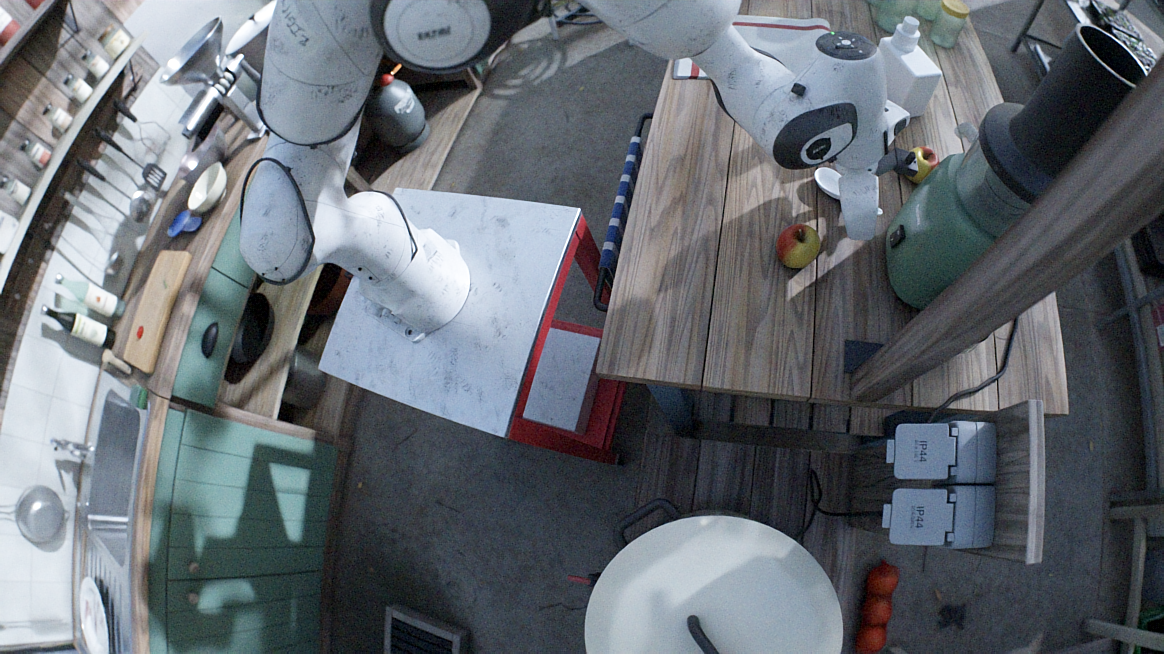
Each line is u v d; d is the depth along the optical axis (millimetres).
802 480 991
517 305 677
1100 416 1452
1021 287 259
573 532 1356
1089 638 1134
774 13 932
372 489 1377
